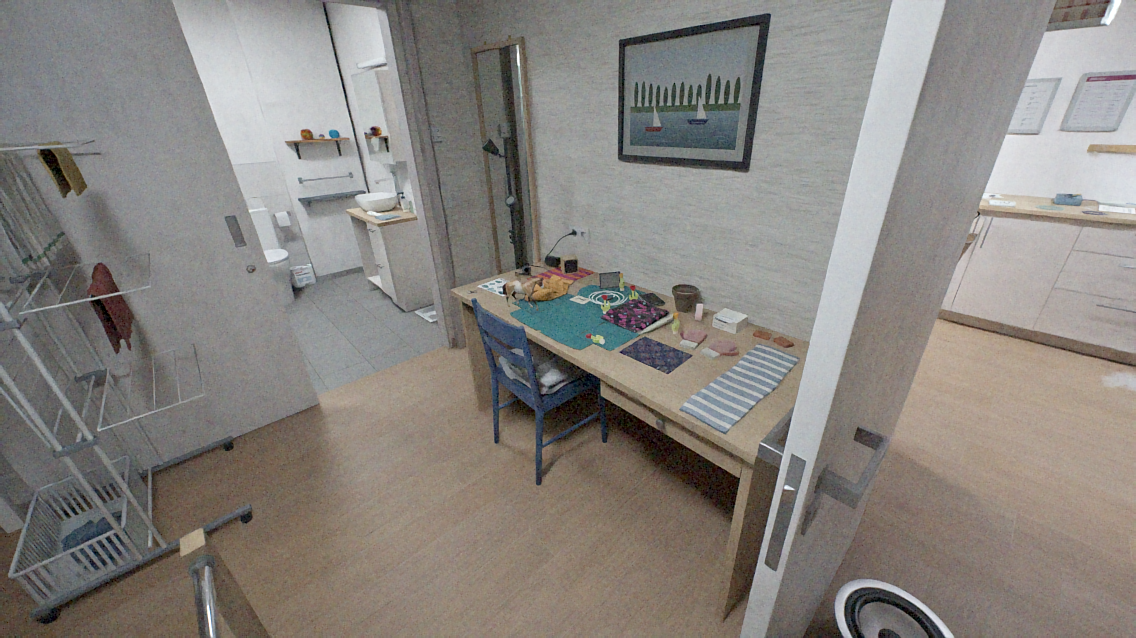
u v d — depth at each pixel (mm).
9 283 1599
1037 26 808
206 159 1870
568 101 2044
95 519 1828
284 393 2372
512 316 1806
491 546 1668
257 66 3616
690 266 1829
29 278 1558
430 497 1890
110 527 1690
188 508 1871
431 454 2130
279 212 4036
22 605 1510
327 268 4455
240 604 863
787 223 1475
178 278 1923
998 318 3016
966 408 2340
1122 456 1999
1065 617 1387
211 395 2140
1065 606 1417
